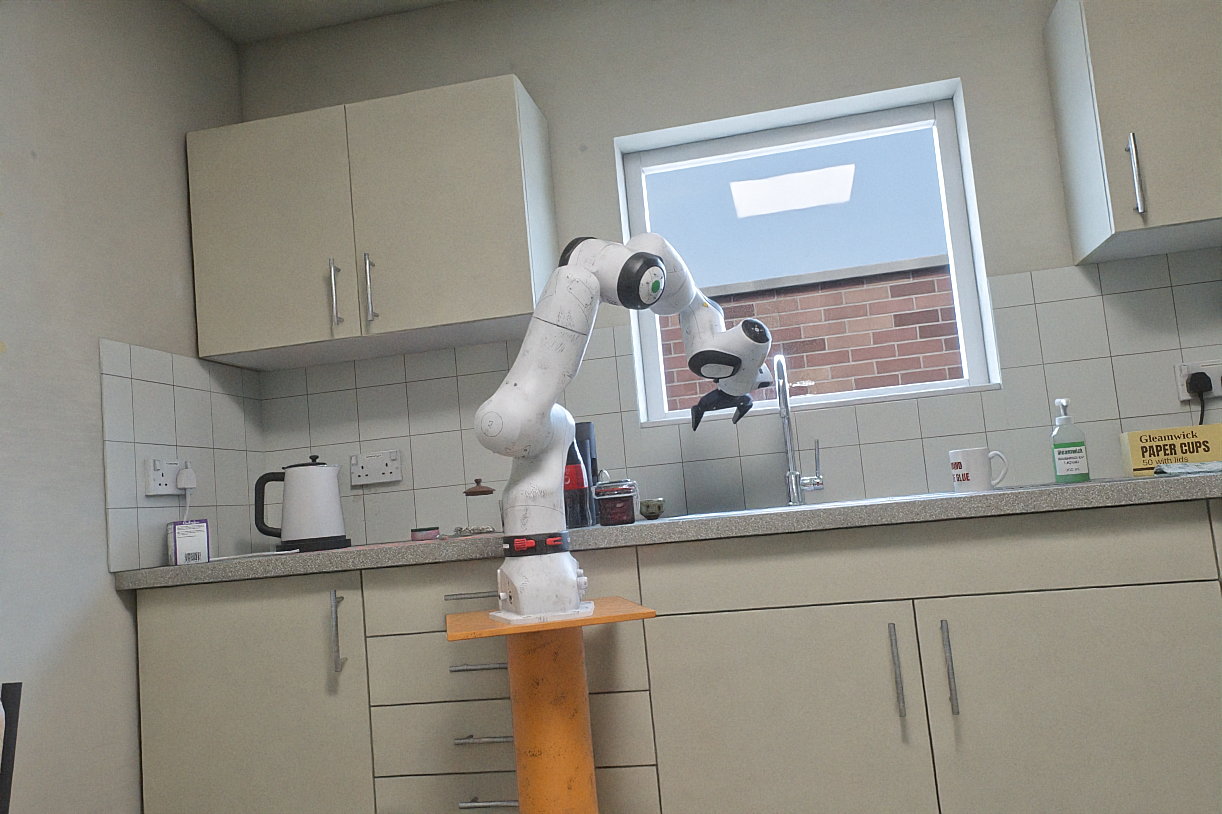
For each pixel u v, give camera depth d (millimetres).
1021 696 1780
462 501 2631
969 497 1787
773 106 2549
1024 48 2432
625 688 1928
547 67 2688
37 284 2015
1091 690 1758
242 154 2507
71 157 2155
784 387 2180
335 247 2433
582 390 2587
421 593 2031
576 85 2666
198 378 2498
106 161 2265
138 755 2153
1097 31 2102
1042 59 2421
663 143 2708
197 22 2699
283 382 2768
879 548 1850
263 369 2742
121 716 2115
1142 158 2063
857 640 1845
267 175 2487
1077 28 2161
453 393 2661
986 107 2439
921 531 1837
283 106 2846
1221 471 1755
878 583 1846
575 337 1691
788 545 1885
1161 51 2073
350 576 2066
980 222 2420
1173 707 1729
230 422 2615
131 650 2165
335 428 2724
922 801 1800
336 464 2715
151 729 2133
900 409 2416
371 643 2045
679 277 1851
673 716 1905
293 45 2855
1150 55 2077
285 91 2849
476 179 2369
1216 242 2255
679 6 2623
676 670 1910
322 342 2441
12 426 1911
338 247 2431
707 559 1915
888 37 2502
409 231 2395
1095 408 2325
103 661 2080
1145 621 1749
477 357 2655
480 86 2386
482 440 1651
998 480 2059
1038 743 1768
